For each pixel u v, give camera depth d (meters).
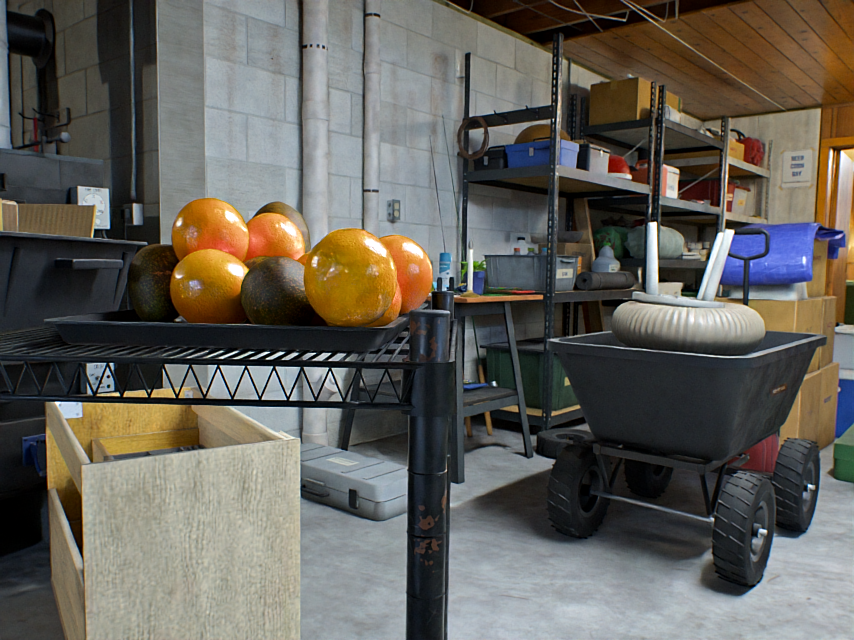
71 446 1.535
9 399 0.572
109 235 3.100
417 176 3.946
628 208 5.677
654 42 4.678
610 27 4.648
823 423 3.761
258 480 1.580
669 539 2.495
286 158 3.262
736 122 6.866
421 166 3.965
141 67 2.849
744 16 4.172
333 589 2.072
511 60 4.543
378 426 3.848
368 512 2.636
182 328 0.621
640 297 2.362
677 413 2.125
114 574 1.434
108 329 0.627
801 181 6.530
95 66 3.094
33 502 2.420
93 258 0.847
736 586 2.133
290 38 3.233
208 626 1.547
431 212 4.058
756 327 2.214
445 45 4.048
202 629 1.540
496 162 4.059
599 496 2.542
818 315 3.530
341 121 3.499
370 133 3.565
